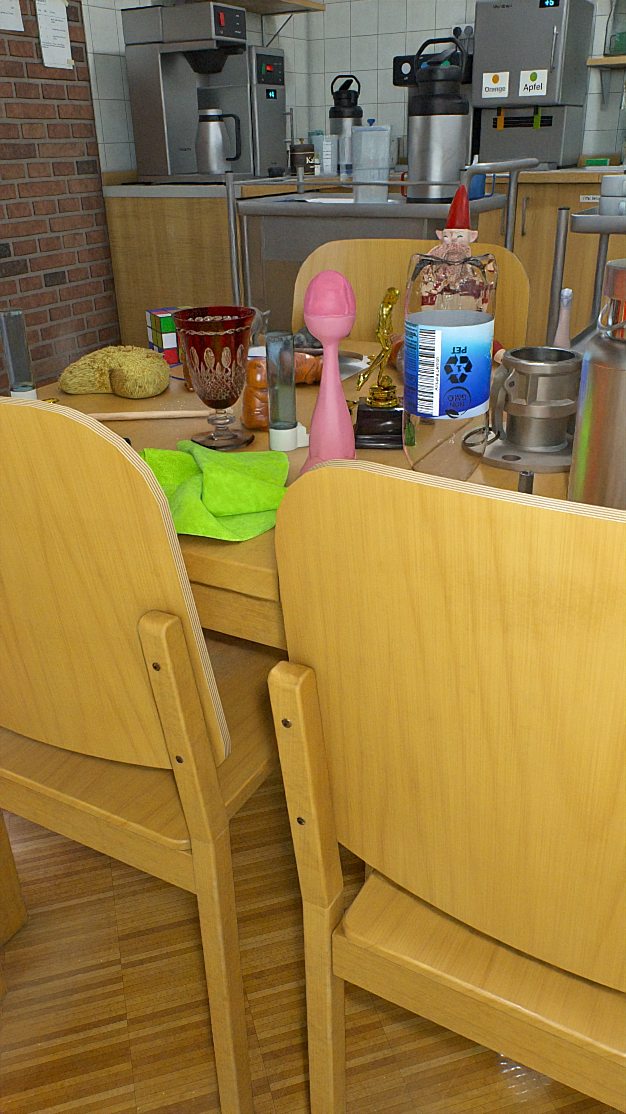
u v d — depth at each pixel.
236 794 0.861
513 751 0.499
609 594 0.408
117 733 0.769
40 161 3.099
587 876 0.524
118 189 3.347
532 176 3.563
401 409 0.922
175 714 0.691
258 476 0.817
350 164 4.153
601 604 0.414
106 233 3.454
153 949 1.245
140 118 3.245
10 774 0.898
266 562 0.691
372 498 0.464
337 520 0.494
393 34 4.213
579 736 0.466
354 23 4.280
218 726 0.733
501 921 0.594
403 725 0.549
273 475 0.827
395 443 0.929
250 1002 1.165
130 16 3.101
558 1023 0.630
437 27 4.106
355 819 0.651
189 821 0.770
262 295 3.355
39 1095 1.057
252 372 0.973
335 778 0.644
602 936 0.548
